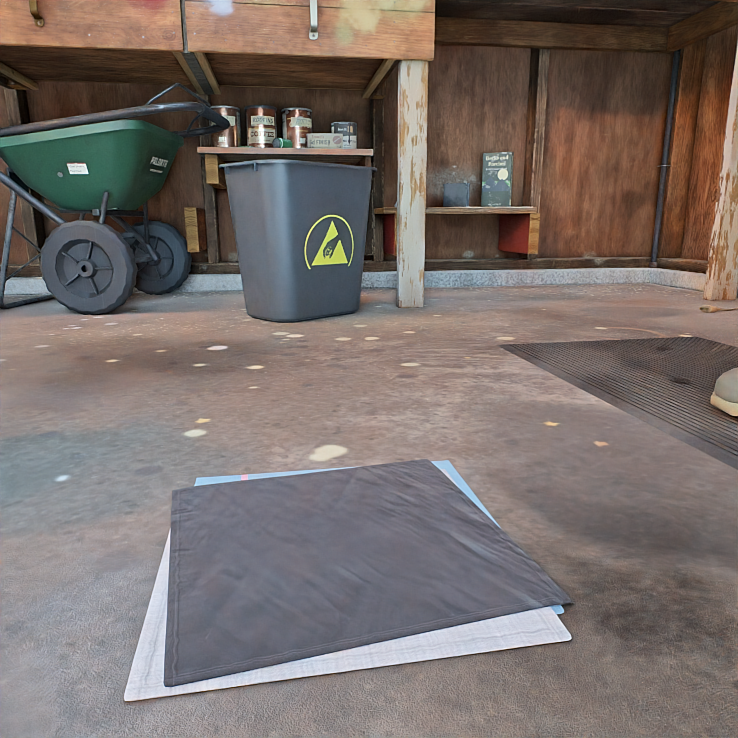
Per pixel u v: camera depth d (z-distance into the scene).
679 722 0.299
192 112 2.120
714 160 2.186
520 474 0.591
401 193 1.653
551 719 0.301
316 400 0.839
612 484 0.568
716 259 1.841
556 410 0.791
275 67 1.726
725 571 0.427
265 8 1.476
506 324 1.453
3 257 1.645
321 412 0.786
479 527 0.482
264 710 0.307
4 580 0.419
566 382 0.929
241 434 0.706
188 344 1.227
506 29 2.077
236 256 2.263
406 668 0.335
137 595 0.402
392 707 0.309
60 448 0.664
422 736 0.291
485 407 0.806
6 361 1.080
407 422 0.746
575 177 2.379
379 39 1.530
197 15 1.458
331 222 1.482
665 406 0.793
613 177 2.402
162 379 0.954
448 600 0.390
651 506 0.524
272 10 1.479
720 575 0.422
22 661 0.342
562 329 1.384
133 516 0.510
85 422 0.750
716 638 0.359
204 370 1.011
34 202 1.589
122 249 1.568
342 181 1.476
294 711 0.306
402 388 0.898
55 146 1.568
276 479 0.574
